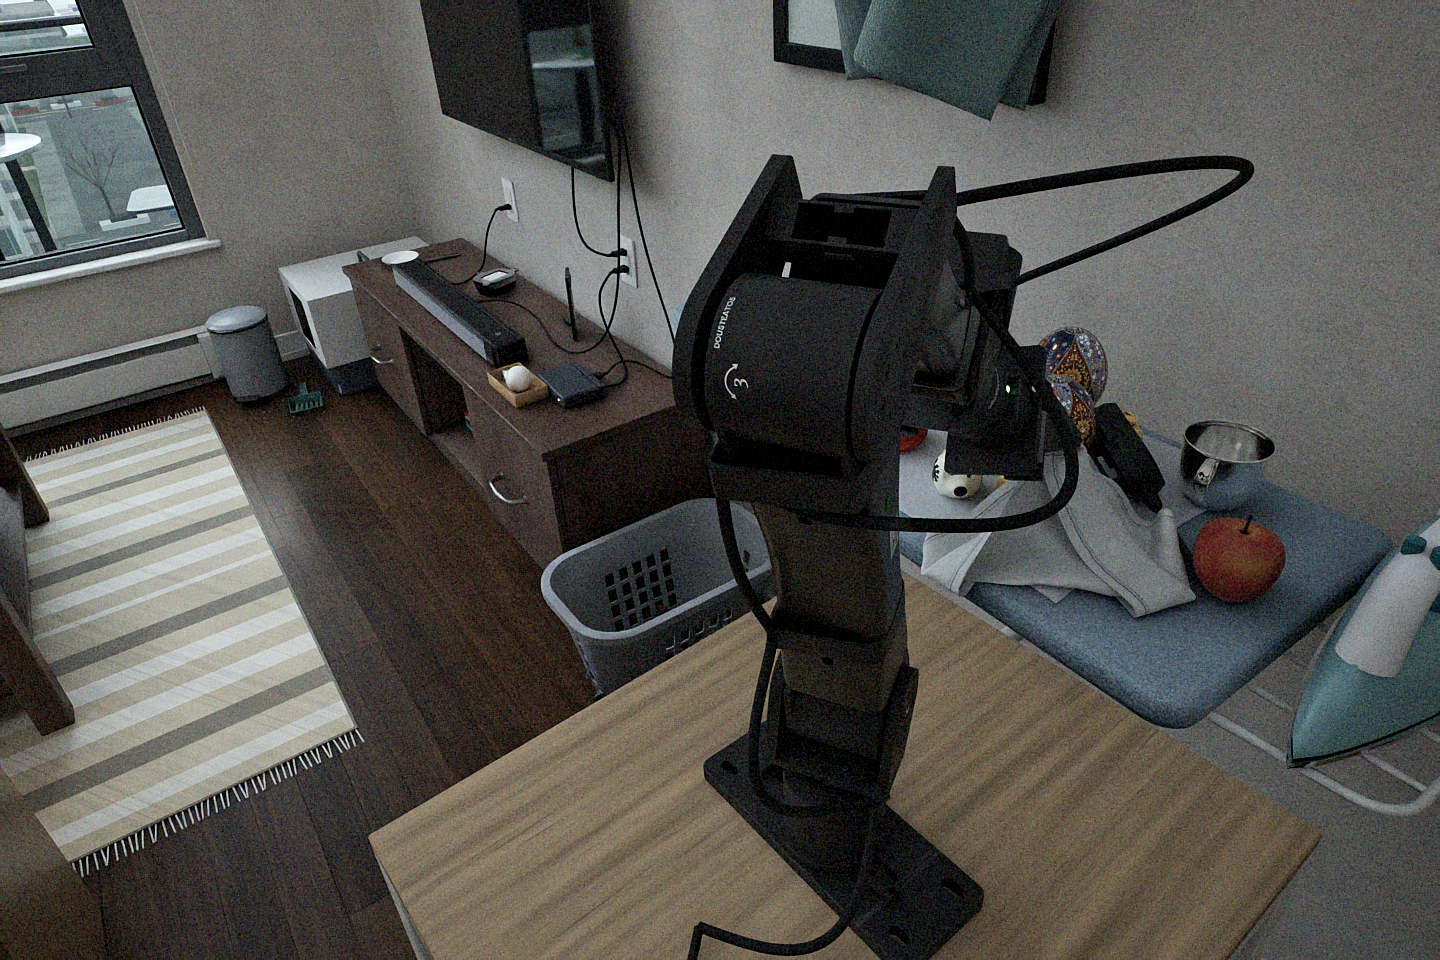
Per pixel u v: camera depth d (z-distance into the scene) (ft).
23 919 3.906
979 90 3.067
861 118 4.456
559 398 6.405
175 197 9.811
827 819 1.782
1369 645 1.999
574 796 2.079
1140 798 2.003
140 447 9.294
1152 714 2.206
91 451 9.274
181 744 5.956
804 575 1.457
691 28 5.333
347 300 9.593
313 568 7.496
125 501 8.453
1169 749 2.108
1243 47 2.949
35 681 5.891
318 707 6.171
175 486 8.631
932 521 1.244
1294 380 3.179
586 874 1.913
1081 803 1.999
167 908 5.002
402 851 1.981
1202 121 3.134
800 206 1.237
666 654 6.177
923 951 1.710
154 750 5.924
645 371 6.856
